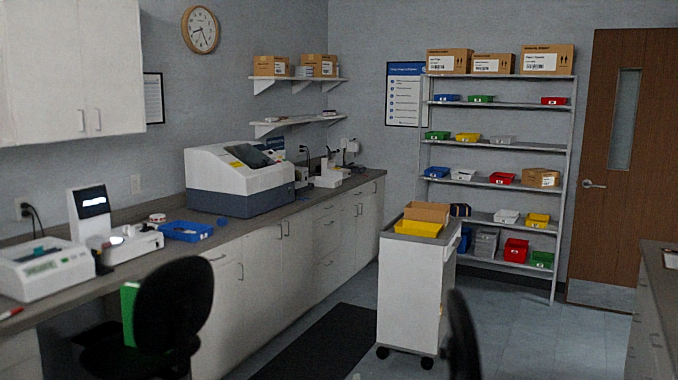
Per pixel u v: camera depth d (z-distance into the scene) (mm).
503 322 3632
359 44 4588
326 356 3151
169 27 2975
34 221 2356
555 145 3857
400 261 2921
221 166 2947
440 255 2815
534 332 3487
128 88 2376
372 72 4580
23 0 1891
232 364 2853
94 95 2216
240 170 2933
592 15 3684
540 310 3829
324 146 4891
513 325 3588
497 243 4206
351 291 4149
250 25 3662
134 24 2366
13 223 2266
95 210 2274
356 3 4529
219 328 2712
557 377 2948
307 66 4108
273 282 3154
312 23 4441
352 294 4091
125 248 2225
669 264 2279
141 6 2775
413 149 4532
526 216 4005
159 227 2606
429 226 3026
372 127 4680
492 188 4265
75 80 2125
